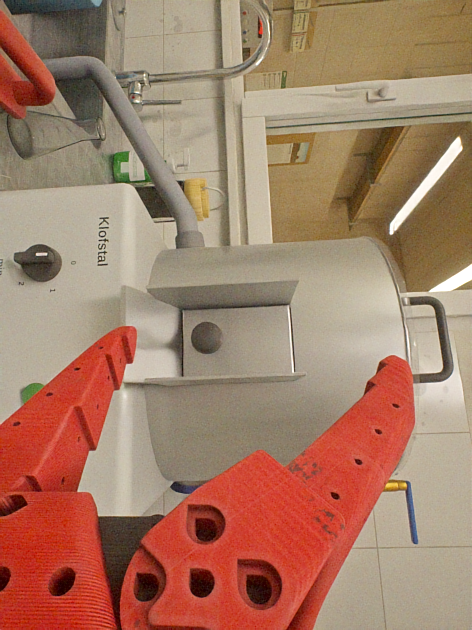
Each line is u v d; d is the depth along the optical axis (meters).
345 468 0.076
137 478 0.346
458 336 0.798
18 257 0.343
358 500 0.070
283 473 0.063
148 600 0.050
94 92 0.833
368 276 0.401
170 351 0.365
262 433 0.388
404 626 0.696
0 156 0.462
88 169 0.727
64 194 0.382
